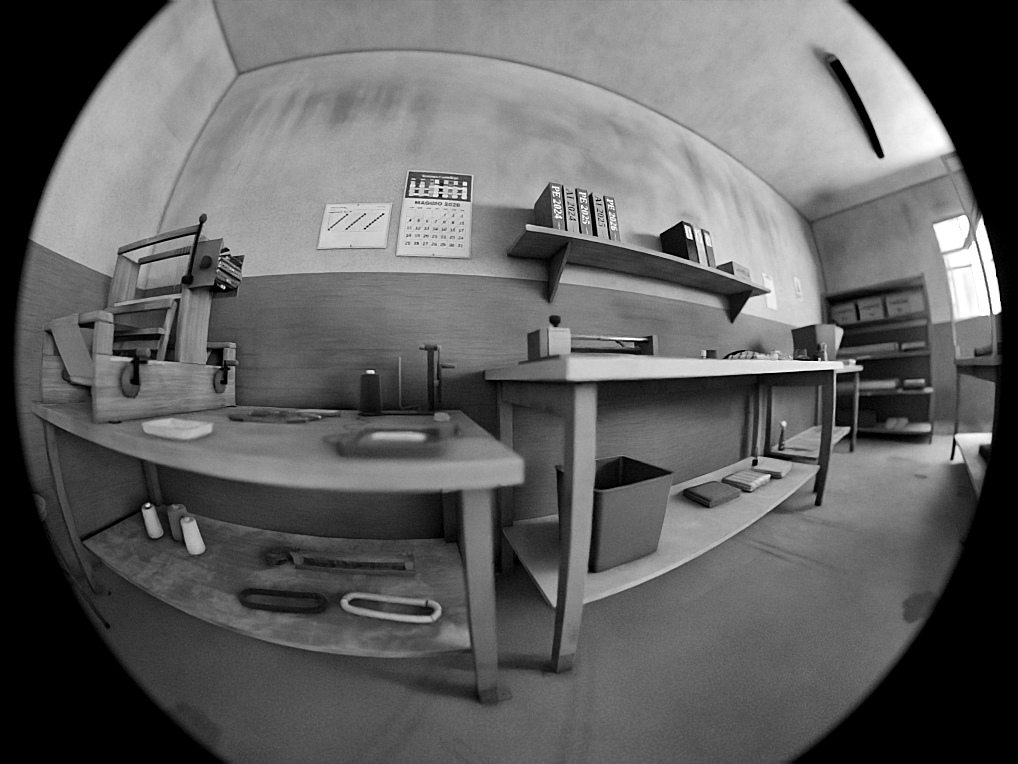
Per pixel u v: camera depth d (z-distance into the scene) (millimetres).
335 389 1085
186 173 828
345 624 521
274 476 347
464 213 1264
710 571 907
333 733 225
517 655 635
